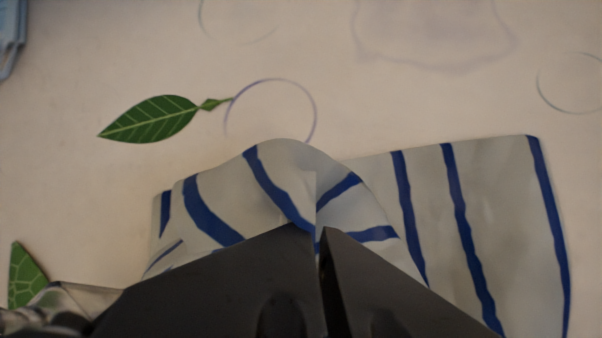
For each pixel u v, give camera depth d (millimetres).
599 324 237
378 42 321
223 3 363
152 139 332
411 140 292
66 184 337
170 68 353
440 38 312
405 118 298
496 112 286
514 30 302
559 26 297
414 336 69
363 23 329
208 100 333
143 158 330
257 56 339
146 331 56
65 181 338
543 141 274
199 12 365
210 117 330
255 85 331
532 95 285
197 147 324
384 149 294
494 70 296
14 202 341
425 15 321
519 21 304
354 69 318
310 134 308
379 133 298
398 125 297
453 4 319
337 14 337
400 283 88
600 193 258
